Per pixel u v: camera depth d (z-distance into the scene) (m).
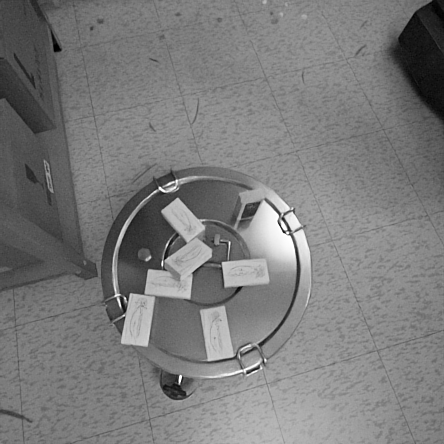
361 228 0.997
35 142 0.871
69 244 0.866
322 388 0.855
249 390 0.856
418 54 1.089
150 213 0.633
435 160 1.071
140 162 1.079
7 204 0.666
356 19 1.277
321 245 0.981
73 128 1.124
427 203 1.022
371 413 0.836
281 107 1.145
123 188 1.049
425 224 0.999
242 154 1.085
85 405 0.848
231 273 0.573
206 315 0.545
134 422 0.834
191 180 0.655
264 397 0.850
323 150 1.087
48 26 1.135
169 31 1.265
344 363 0.874
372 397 0.847
